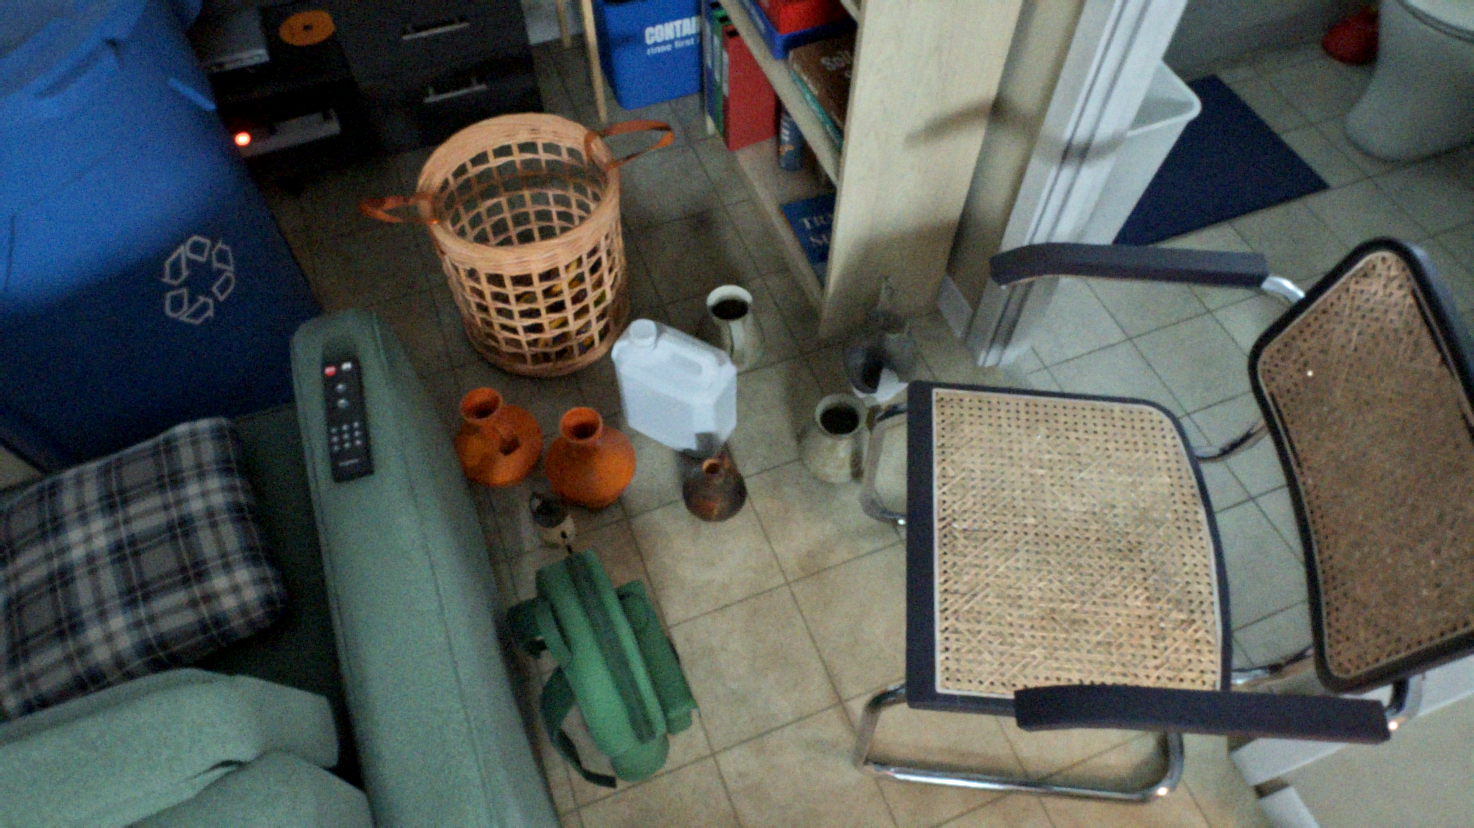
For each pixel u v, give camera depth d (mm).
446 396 1871
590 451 1598
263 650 1148
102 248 1279
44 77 1081
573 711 1540
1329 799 1329
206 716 733
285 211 2141
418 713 945
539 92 2143
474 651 1025
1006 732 1524
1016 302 1744
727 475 1688
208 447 1213
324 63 1971
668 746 1409
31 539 1128
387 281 2031
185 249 1398
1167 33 1292
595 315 1788
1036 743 1515
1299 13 2395
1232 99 2345
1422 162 2237
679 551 1693
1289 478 1124
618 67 2213
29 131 1109
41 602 1086
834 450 1663
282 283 1671
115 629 1069
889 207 1669
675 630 1614
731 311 1902
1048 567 1188
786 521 1726
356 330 1206
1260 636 1611
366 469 1079
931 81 1454
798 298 2008
